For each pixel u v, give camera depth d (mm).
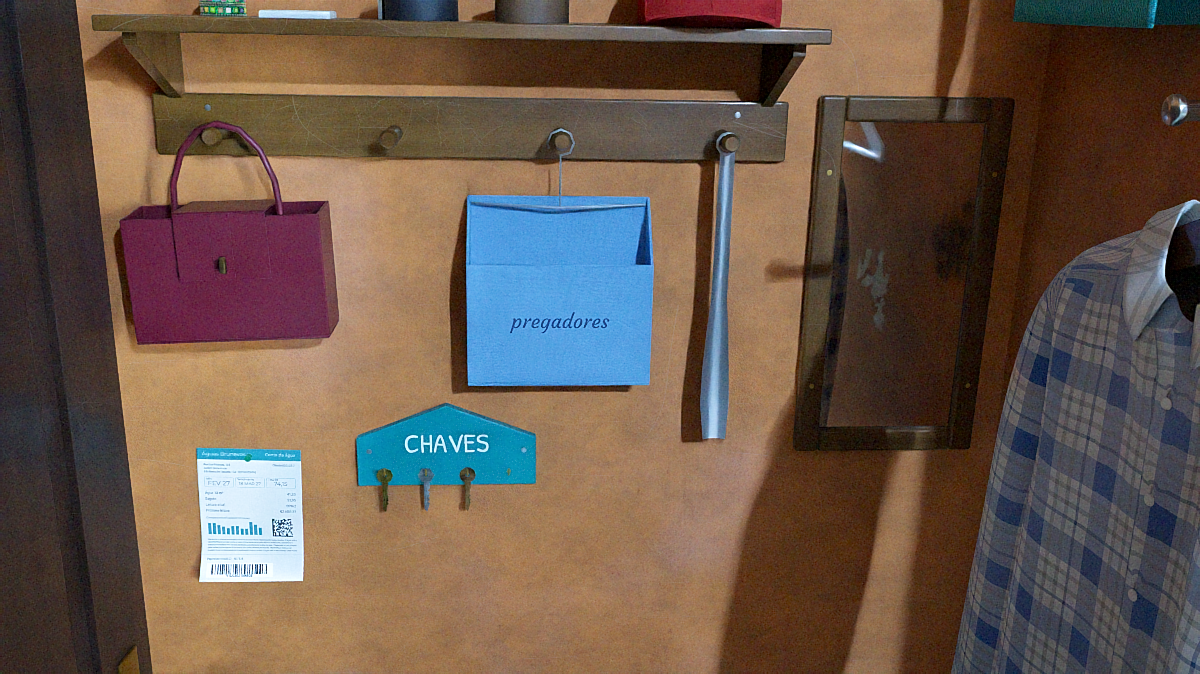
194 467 1576
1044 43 1483
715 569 1685
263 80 1426
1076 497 1020
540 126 1450
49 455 1119
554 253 1506
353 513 1615
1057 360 1040
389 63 1431
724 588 1696
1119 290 955
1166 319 898
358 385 1557
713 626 1715
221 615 1649
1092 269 1015
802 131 1495
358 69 1430
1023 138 1520
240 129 1388
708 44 1452
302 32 1222
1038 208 1515
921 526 1689
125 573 1270
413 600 1664
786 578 1699
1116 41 1318
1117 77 1316
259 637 1664
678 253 1533
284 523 1611
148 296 1403
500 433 1578
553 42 1437
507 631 1692
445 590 1663
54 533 1125
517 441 1584
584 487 1629
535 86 1452
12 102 1033
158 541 1606
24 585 1075
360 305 1523
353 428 1576
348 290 1516
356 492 1605
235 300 1412
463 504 1623
